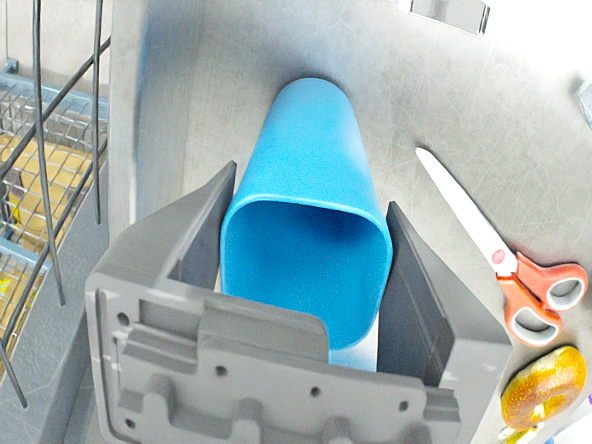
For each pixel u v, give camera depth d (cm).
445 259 28.2
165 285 9.2
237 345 8.3
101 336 9.7
